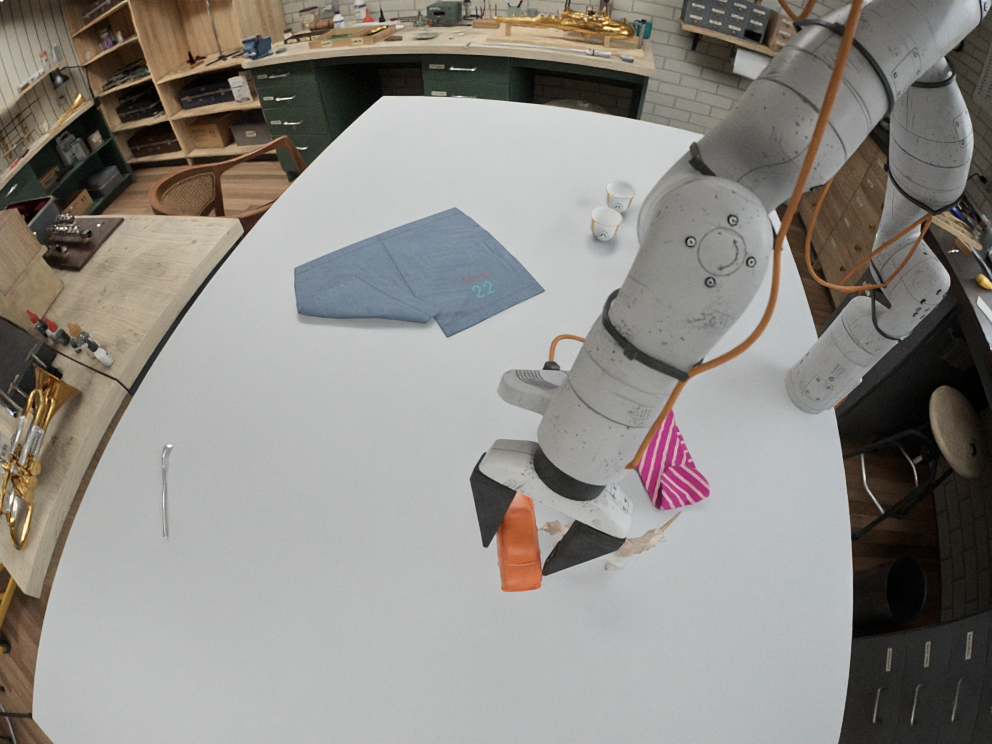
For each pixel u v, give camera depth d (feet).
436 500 1.742
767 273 2.566
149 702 1.106
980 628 1.452
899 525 4.024
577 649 1.407
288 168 7.606
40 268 2.145
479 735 1.219
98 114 6.796
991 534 2.785
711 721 1.202
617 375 0.803
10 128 4.658
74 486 1.647
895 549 3.852
